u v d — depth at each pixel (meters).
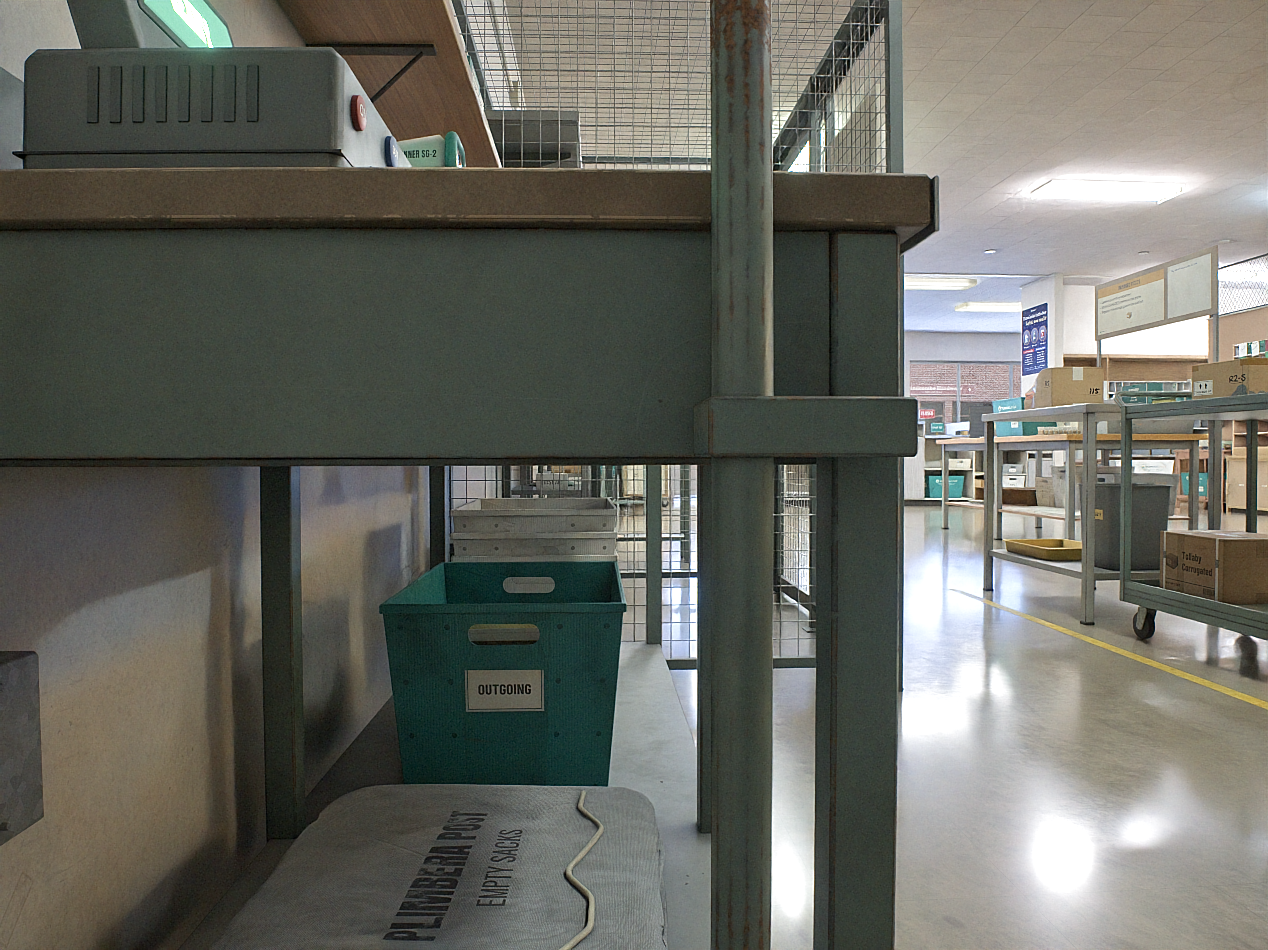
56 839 0.718
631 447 0.494
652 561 2.257
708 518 1.115
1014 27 4.729
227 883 1.061
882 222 0.484
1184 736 1.992
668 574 4.194
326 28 1.310
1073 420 4.075
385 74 1.475
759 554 0.431
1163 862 1.371
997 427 6.795
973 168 7.118
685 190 0.478
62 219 0.465
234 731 1.091
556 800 0.996
